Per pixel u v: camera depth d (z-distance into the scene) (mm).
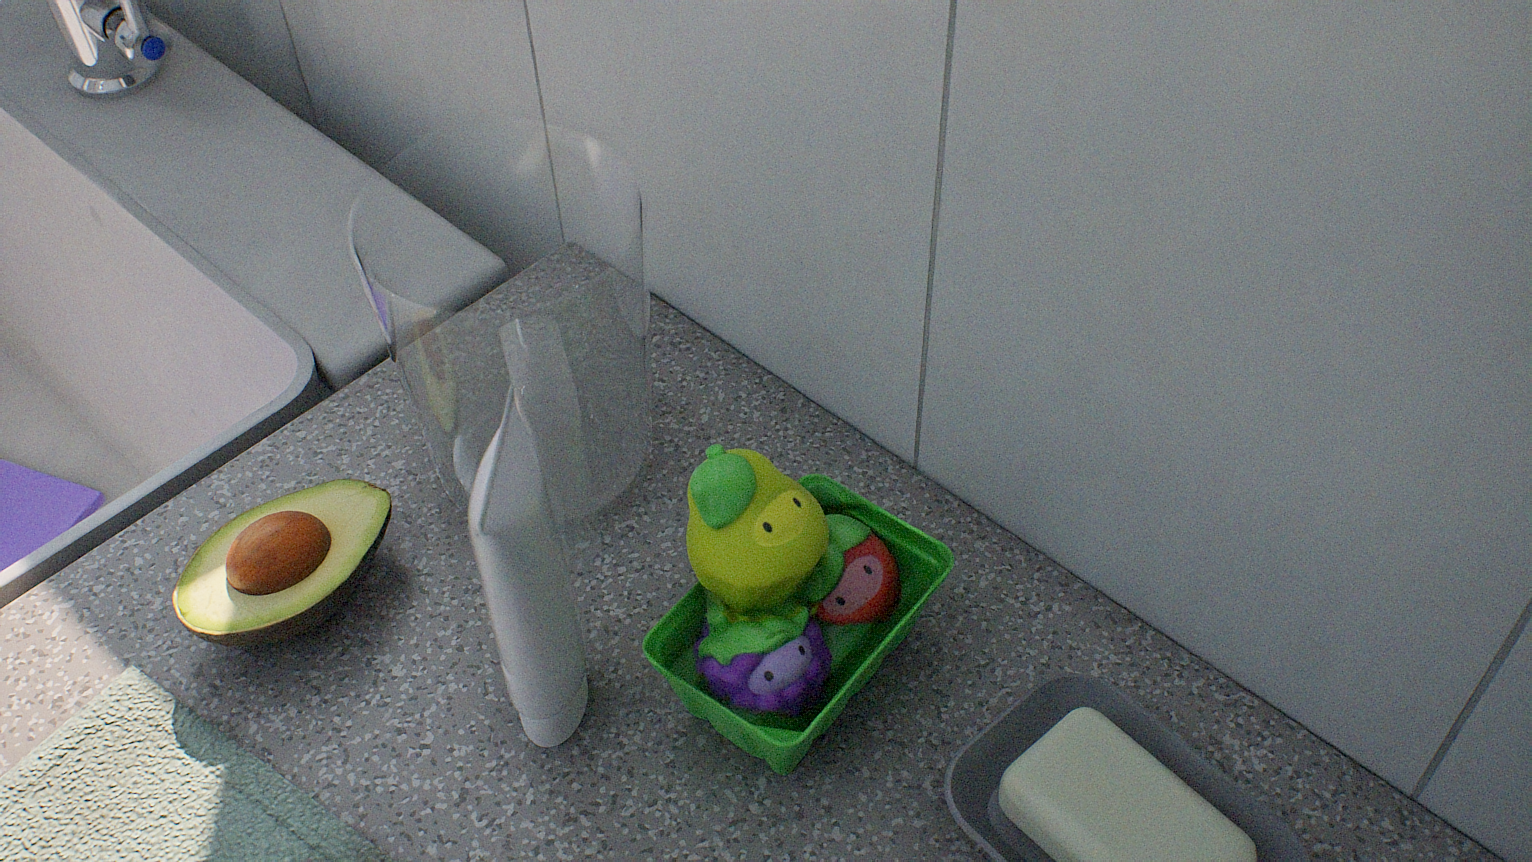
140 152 865
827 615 592
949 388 645
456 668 627
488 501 489
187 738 602
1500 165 408
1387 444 491
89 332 1033
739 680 560
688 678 573
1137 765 549
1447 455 476
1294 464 526
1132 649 626
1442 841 567
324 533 630
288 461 705
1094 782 544
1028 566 656
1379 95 422
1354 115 431
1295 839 543
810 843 571
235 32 983
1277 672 598
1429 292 447
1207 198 486
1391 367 472
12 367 1190
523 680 559
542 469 526
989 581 651
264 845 571
